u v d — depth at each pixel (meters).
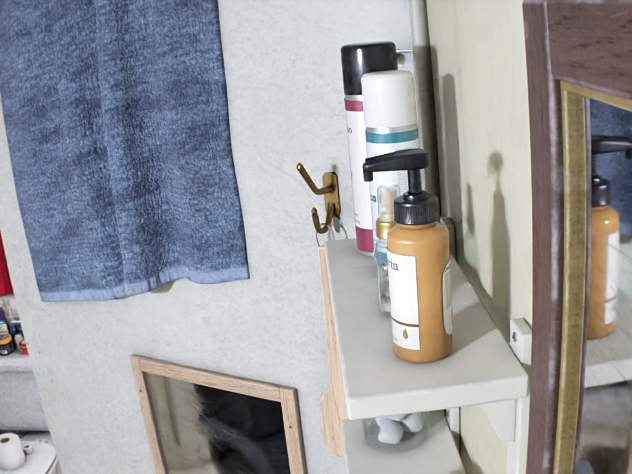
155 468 1.370
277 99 1.006
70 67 1.136
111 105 1.092
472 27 0.607
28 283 1.419
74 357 1.411
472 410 0.778
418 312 0.521
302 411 1.151
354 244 0.819
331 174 0.994
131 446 1.408
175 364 1.255
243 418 1.213
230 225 1.100
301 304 1.089
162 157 1.134
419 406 0.499
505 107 0.539
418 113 0.853
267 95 1.012
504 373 0.504
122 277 1.238
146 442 1.378
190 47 1.036
